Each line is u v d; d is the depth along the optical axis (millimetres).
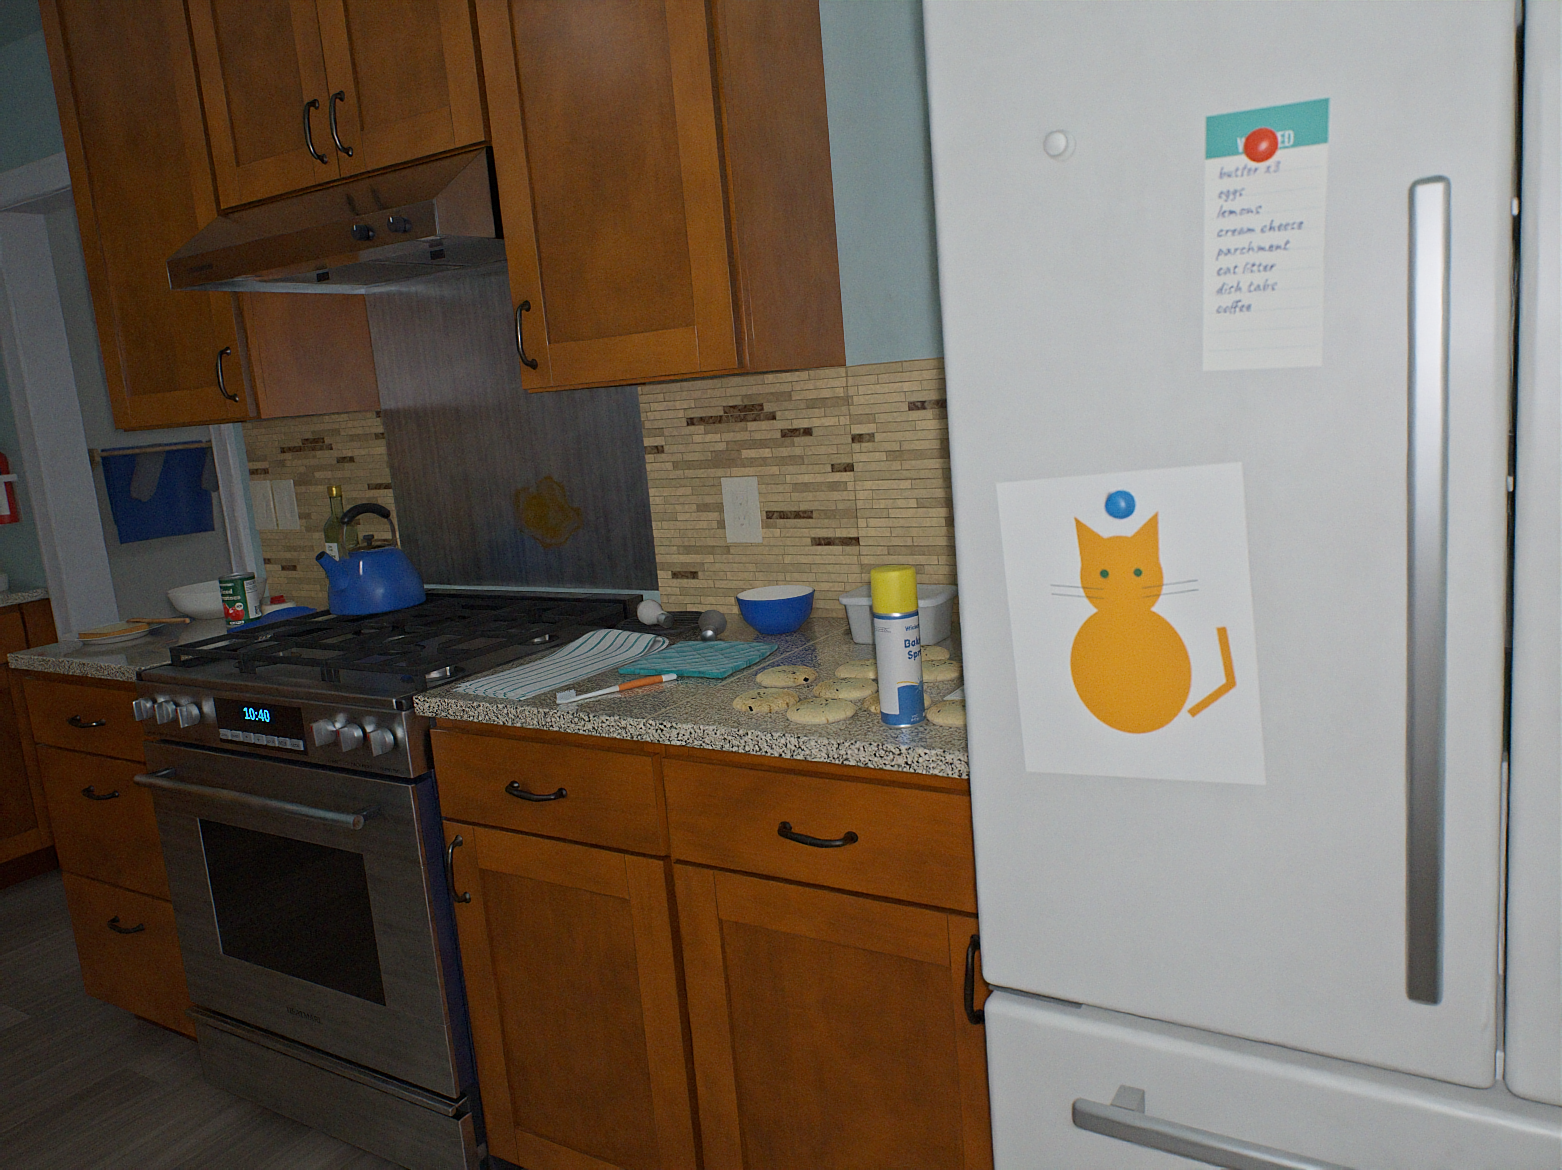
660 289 1804
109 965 2553
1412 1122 989
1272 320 928
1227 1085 1070
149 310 2531
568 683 1792
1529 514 863
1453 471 883
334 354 2561
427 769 1837
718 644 1931
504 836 1780
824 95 1936
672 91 1725
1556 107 809
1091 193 985
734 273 1736
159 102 2376
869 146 1919
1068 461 1039
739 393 2135
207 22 2239
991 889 1162
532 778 1722
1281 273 918
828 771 1464
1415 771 887
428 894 1843
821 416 2053
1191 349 966
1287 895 1008
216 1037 2275
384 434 2678
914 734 1394
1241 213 926
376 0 2006
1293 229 908
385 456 2682
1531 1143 942
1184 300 962
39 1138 2299
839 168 1955
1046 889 1130
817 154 1920
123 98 2438
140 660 2288
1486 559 882
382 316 2605
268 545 2983
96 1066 2546
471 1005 1901
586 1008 1766
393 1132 2012
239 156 2275
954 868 1368
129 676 2243
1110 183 975
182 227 2414
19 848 3574
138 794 2346
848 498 2055
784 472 2116
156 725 2186
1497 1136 955
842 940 1475
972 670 1128
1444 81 840
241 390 2398
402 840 1844
